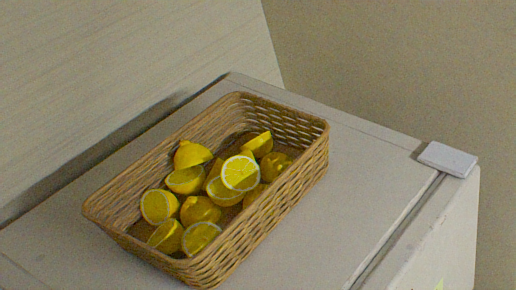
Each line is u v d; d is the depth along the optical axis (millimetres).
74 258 824
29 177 913
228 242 754
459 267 1072
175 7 1051
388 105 1242
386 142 1011
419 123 1225
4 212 897
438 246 901
